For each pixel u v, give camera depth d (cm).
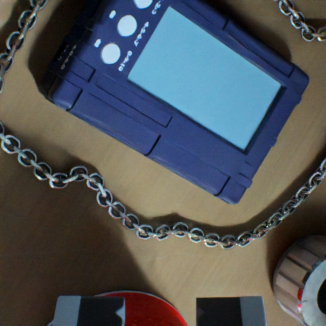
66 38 32.7
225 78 34.9
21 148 33.4
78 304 20.4
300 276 38.8
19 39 31.7
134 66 33.0
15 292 35.0
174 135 34.3
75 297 20.6
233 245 38.5
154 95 33.7
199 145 34.9
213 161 35.4
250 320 19.8
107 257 36.4
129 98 33.1
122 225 36.3
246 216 38.9
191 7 33.2
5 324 35.2
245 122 35.9
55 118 33.7
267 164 38.6
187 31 33.6
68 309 20.2
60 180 34.1
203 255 38.4
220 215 38.3
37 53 32.7
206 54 34.2
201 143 35.0
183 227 37.6
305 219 40.4
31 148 33.6
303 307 38.9
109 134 33.5
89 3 32.7
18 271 34.8
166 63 33.6
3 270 34.5
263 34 36.7
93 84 32.3
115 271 36.7
